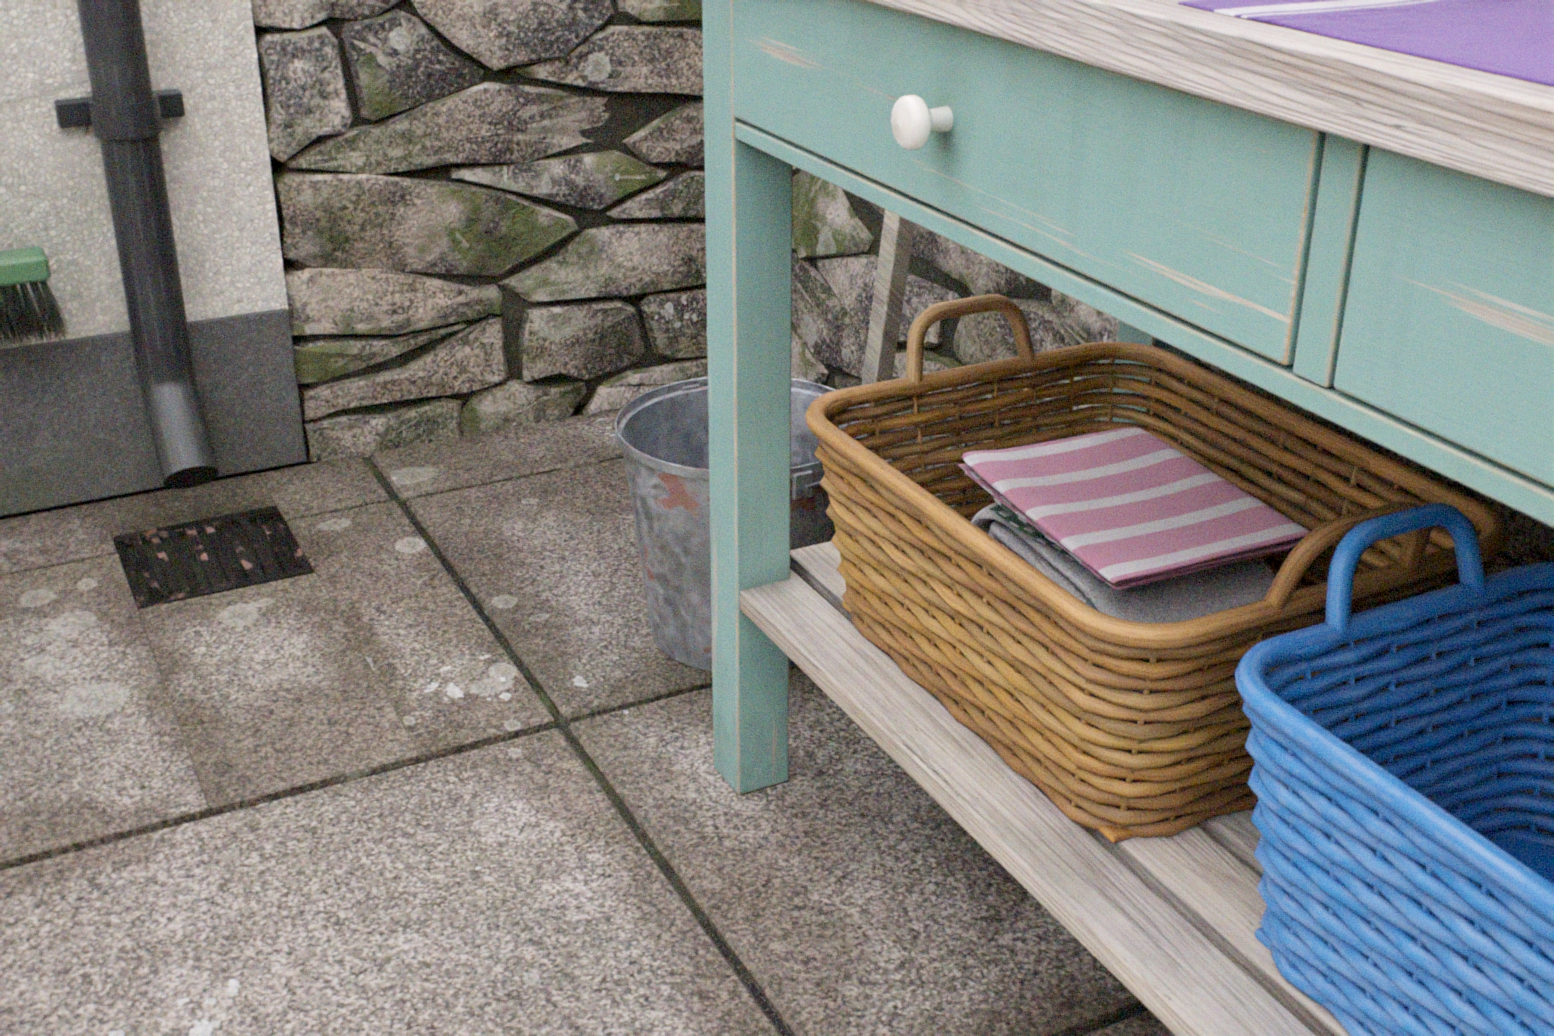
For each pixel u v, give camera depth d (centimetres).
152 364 210.5
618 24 232.0
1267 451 142.8
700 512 173.0
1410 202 75.3
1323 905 101.1
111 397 218.1
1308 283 82.0
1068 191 97.5
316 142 219.8
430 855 154.3
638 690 180.2
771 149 130.3
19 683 181.0
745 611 152.8
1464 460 75.5
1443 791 115.1
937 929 145.1
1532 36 78.6
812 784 164.6
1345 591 106.1
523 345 241.8
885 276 196.4
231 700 178.0
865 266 234.8
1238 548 125.1
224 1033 133.6
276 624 192.7
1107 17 88.3
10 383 211.8
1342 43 77.2
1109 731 114.5
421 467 232.5
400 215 226.0
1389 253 76.9
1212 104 85.4
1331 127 75.9
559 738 171.7
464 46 221.8
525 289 239.5
